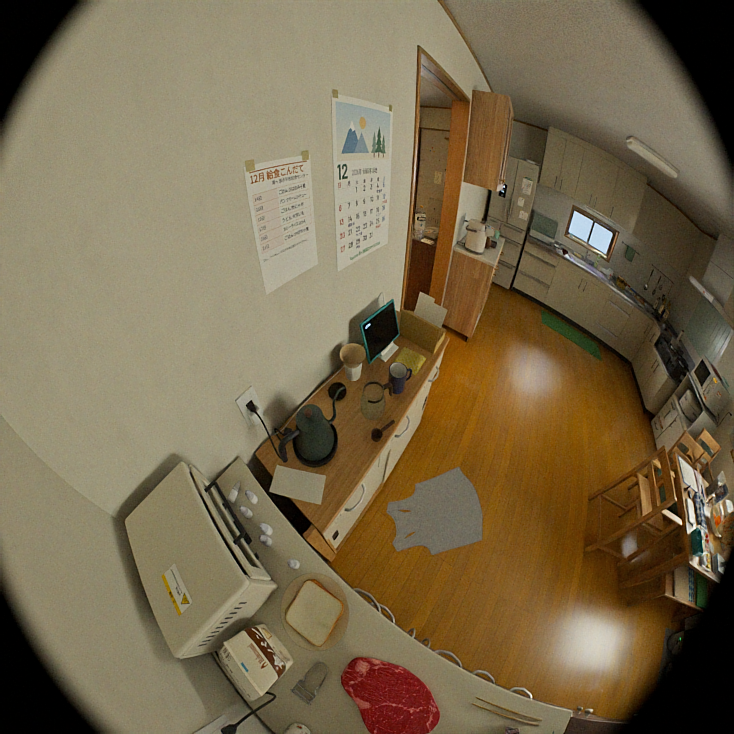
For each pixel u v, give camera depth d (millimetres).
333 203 671
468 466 1515
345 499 680
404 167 897
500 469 1469
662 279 1458
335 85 463
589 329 2488
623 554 735
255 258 532
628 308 1859
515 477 1409
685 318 1073
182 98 227
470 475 1468
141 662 123
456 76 912
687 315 1028
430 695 260
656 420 1280
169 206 310
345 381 1005
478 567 1052
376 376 1023
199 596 276
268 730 191
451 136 1418
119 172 200
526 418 1741
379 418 882
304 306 750
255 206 469
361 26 393
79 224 170
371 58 487
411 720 220
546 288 2806
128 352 328
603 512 1029
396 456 1379
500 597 899
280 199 516
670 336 1282
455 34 709
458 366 2183
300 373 861
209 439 590
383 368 1054
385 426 841
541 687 422
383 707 250
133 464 381
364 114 591
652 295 1697
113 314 280
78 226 170
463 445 1631
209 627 246
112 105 130
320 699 270
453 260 2081
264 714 220
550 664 501
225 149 350
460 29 699
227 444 659
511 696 208
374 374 1031
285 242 587
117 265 261
